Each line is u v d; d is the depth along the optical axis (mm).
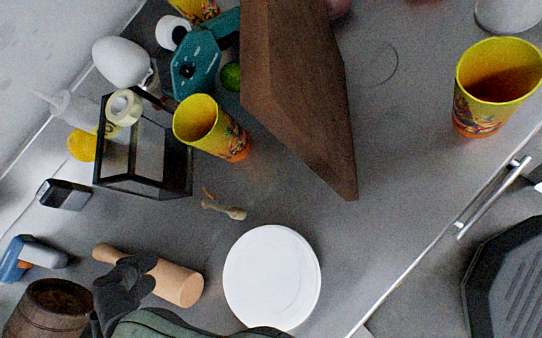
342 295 459
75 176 731
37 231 730
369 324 1239
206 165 606
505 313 892
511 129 436
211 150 511
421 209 451
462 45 489
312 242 495
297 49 257
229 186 576
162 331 167
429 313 1177
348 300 455
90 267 645
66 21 613
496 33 475
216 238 558
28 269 708
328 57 401
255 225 537
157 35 529
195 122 537
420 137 477
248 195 557
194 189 602
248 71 193
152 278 291
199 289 525
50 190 622
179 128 505
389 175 479
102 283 224
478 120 387
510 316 885
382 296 441
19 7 555
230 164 587
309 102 269
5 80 605
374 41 545
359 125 516
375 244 461
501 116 368
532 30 459
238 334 154
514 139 431
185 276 500
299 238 449
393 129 495
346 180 394
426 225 443
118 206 660
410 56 515
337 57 484
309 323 466
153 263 276
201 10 635
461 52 487
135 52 584
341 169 371
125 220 643
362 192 487
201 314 531
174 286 493
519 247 920
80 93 684
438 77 490
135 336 167
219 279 536
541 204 1139
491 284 923
